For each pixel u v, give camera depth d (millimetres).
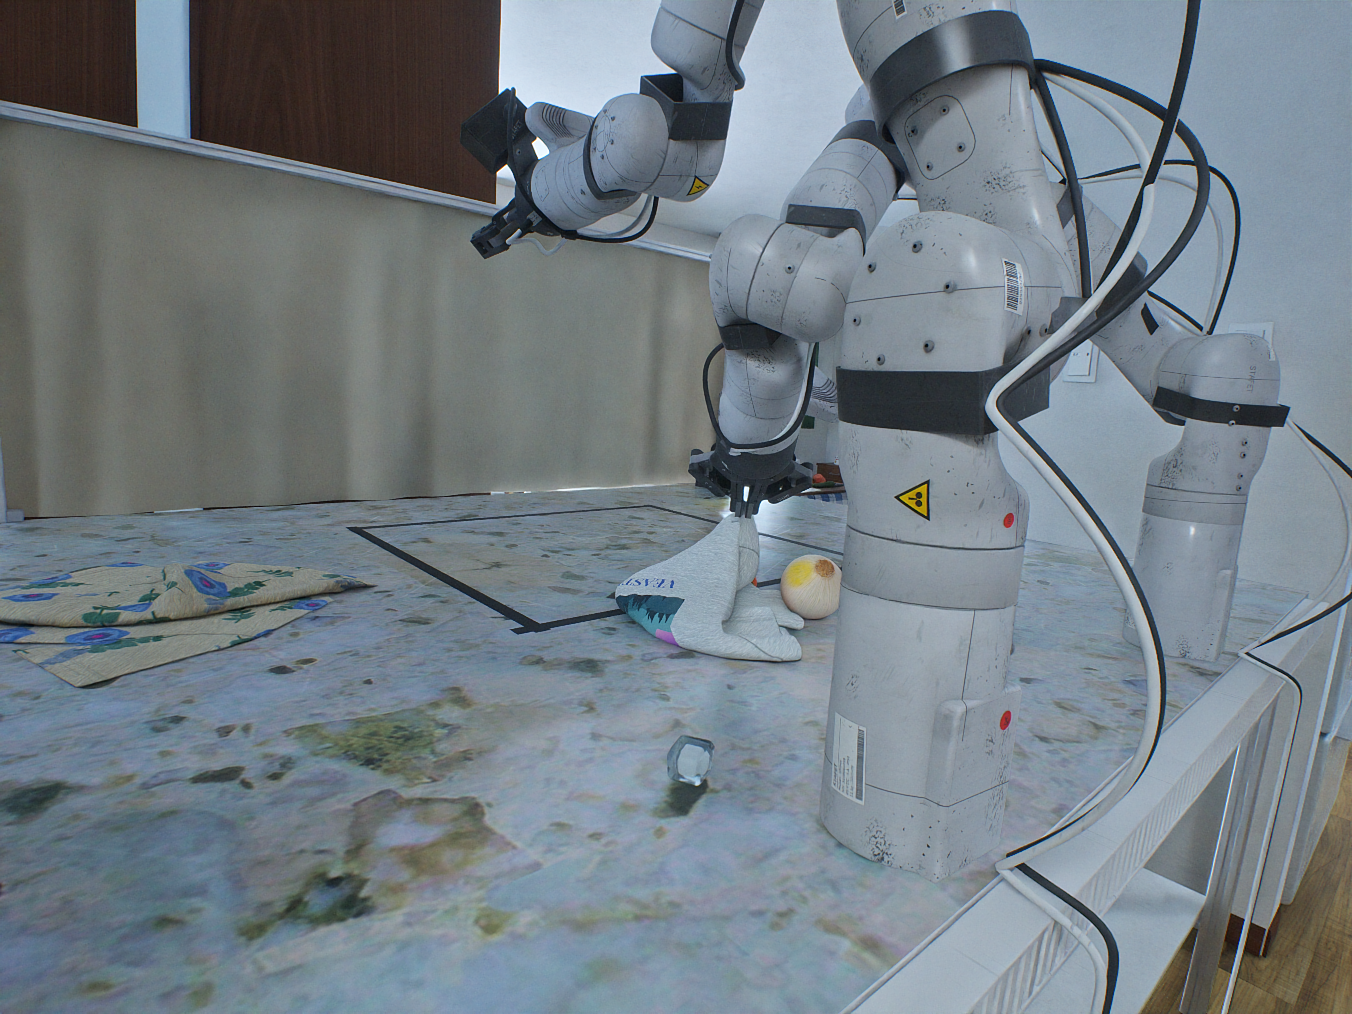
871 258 349
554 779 430
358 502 1360
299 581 778
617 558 1018
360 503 1350
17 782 385
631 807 406
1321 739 1325
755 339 514
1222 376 663
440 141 1487
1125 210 1430
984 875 359
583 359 1675
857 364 360
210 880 322
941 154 379
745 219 472
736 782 439
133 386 1115
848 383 363
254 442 1252
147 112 1176
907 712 350
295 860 341
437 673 578
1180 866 1415
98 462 1098
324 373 1317
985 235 311
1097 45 1445
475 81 1513
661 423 1854
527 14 2582
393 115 1419
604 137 535
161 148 1082
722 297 486
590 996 274
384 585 818
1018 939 319
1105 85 337
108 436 1101
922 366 327
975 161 369
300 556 927
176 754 429
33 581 749
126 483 1125
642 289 1747
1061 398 1553
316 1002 262
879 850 365
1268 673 684
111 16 1112
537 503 1465
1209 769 550
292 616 687
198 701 501
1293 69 1202
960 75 355
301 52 1296
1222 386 664
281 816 375
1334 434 1197
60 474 1075
